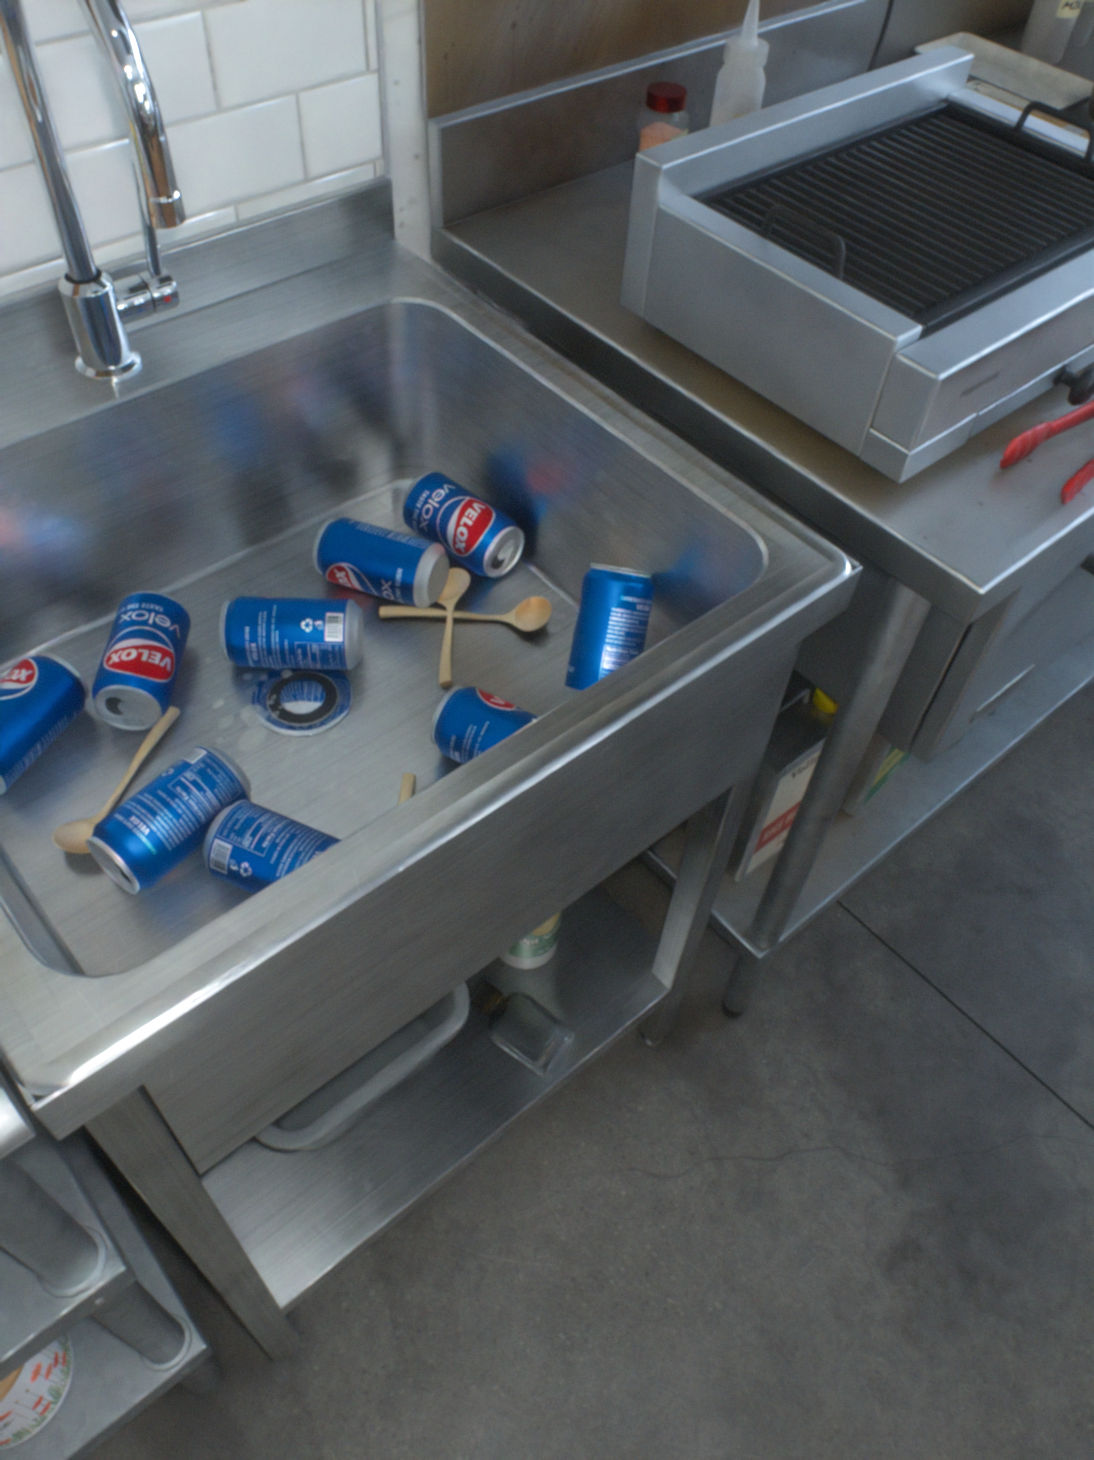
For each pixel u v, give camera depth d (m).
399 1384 1.264
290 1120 1.245
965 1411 1.275
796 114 0.977
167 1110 0.657
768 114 0.974
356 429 1.105
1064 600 1.041
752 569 0.864
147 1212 1.367
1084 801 1.844
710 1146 1.453
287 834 0.823
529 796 0.701
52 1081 0.557
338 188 1.041
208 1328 1.290
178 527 1.033
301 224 1.025
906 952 1.649
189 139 0.920
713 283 0.919
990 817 1.813
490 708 0.908
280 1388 1.256
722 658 0.768
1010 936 1.675
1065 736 1.932
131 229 0.936
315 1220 1.183
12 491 0.904
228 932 0.615
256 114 0.944
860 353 0.840
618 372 1.025
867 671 0.994
